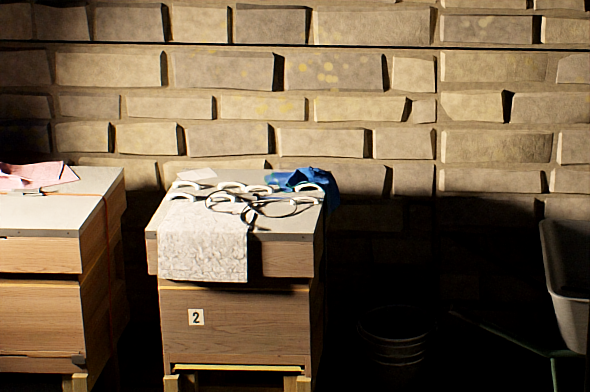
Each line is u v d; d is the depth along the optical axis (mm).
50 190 3812
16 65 4136
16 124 4209
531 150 4214
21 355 3717
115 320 4016
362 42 4106
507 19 4039
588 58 4098
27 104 4182
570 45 4087
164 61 4139
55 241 3555
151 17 4074
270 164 4271
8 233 3546
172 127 4206
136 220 4326
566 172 4235
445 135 4186
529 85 4137
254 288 3625
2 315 3663
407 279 4408
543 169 4242
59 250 3565
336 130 4203
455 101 4150
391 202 4306
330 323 4464
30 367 3724
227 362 3712
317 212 3681
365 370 4426
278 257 3567
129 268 4390
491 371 4433
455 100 4148
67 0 4074
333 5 4072
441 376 4395
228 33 4101
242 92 4180
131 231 4364
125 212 4317
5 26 4083
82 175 3936
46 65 4141
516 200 4267
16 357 3712
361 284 4409
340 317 4457
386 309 4389
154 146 4225
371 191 4285
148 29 4089
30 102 4179
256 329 3672
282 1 4069
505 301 4401
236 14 4062
